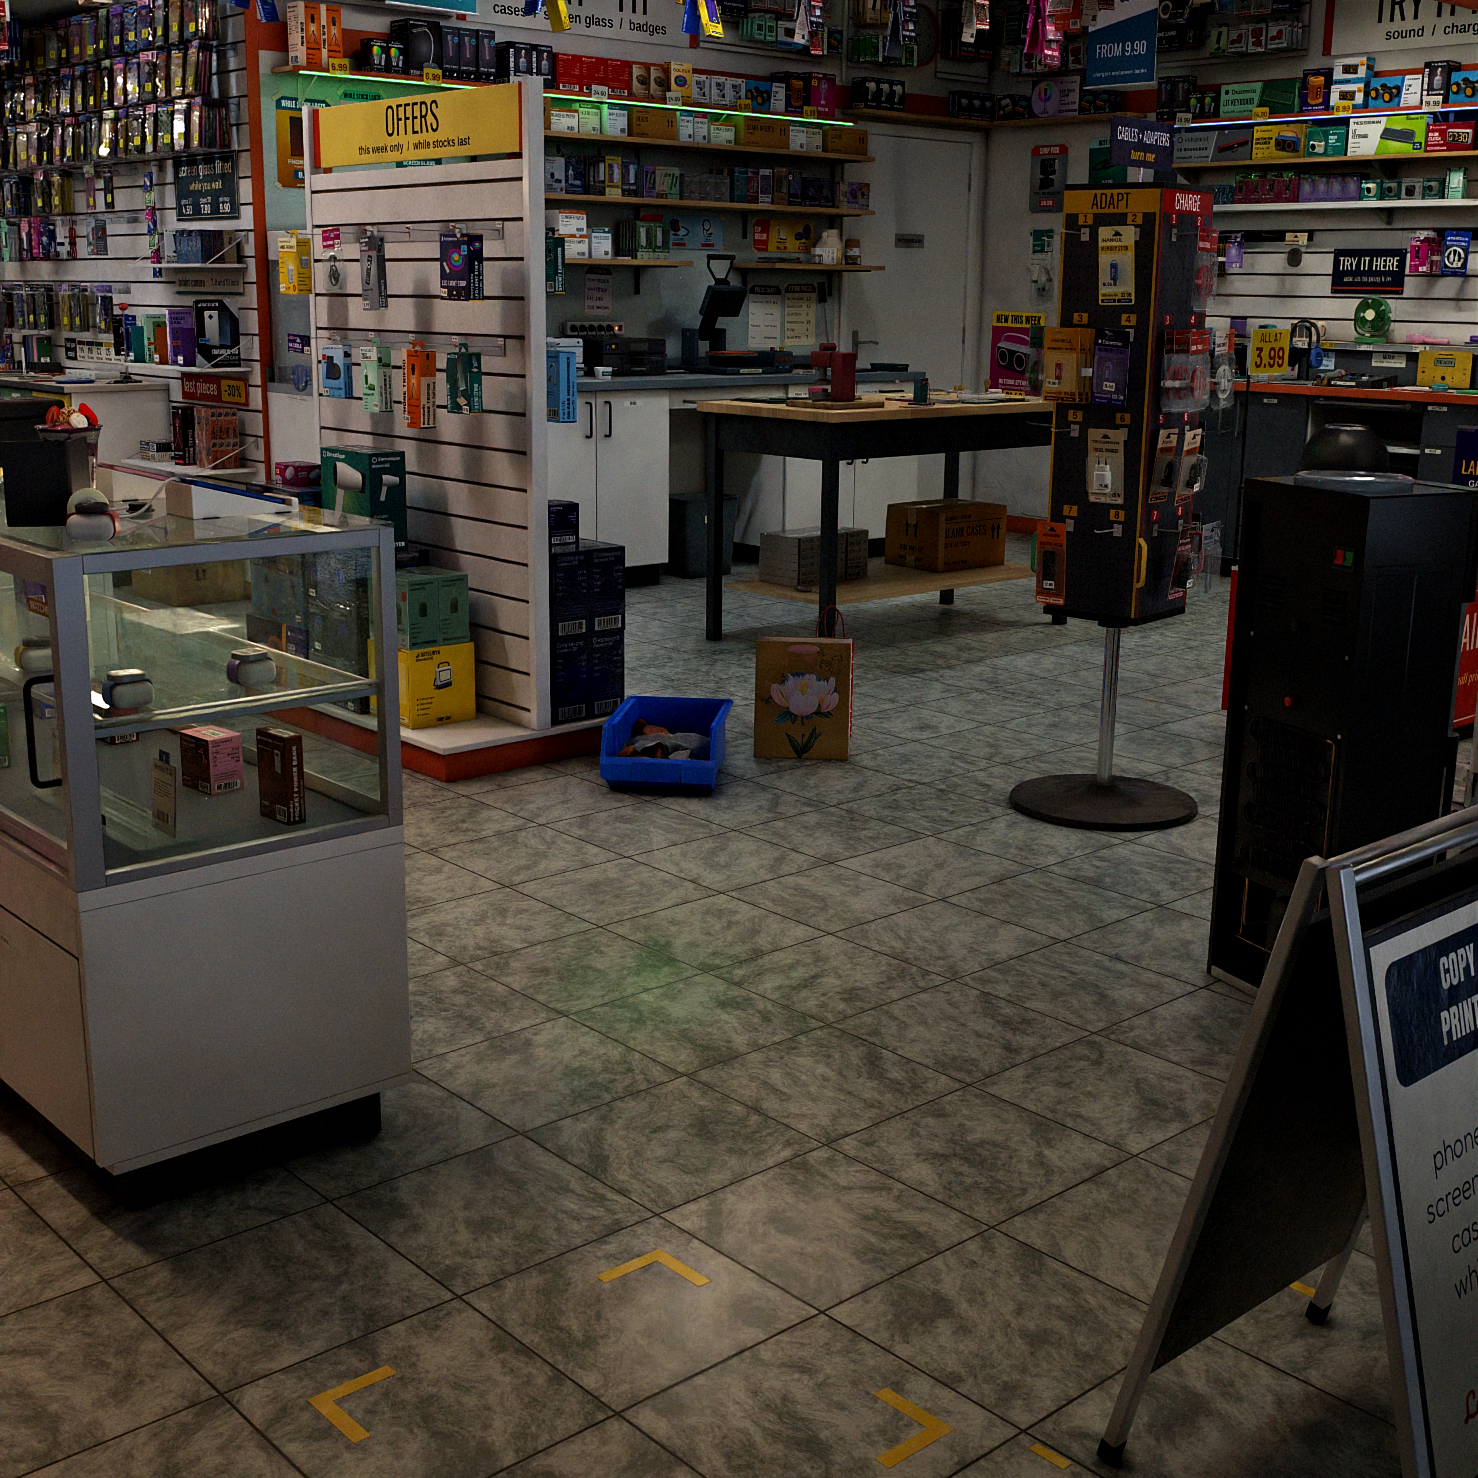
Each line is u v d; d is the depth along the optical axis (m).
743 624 7.125
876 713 5.658
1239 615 3.346
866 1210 2.602
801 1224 2.560
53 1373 2.182
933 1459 2.045
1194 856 4.260
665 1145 2.792
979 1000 3.379
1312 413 8.023
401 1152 2.757
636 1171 2.708
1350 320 8.307
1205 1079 3.049
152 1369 2.194
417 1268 2.432
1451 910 1.839
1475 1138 1.846
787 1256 2.475
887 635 6.937
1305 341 8.330
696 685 6.023
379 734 2.680
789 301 8.959
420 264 5.052
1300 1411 2.140
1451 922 1.837
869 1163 2.742
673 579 8.200
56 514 2.518
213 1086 2.581
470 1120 2.867
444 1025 3.234
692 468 8.721
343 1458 2.033
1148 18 7.820
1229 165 8.431
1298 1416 2.130
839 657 5.045
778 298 8.908
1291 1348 2.269
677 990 3.409
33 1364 2.199
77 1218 2.547
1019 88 9.482
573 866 4.130
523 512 4.860
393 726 2.672
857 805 4.647
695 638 6.829
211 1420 2.097
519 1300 2.358
